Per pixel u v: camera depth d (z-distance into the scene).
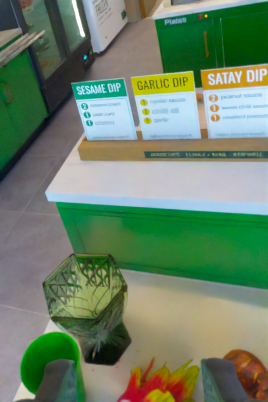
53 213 2.221
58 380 0.155
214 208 0.554
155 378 0.472
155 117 0.652
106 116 0.689
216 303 0.623
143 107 0.650
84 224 0.700
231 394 0.137
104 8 4.507
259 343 0.553
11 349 1.547
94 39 4.380
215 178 0.588
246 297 0.619
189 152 0.630
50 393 0.147
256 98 0.569
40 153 2.871
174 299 0.650
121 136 0.701
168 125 0.651
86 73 4.105
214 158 0.620
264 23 2.089
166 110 0.636
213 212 0.572
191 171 0.618
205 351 0.564
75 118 3.228
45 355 0.547
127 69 3.885
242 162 0.604
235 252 0.599
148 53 4.128
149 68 3.751
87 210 0.676
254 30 2.128
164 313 0.633
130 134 0.691
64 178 0.697
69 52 3.541
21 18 2.847
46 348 0.546
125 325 0.633
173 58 2.391
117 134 0.702
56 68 3.316
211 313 0.611
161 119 0.649
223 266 0.626
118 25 4.934
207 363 0.159
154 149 0.654
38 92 3.062
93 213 0.674
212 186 0.574
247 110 0.584
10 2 2.813
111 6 4.721
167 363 0.564
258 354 0.541
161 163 0.658
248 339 0.562
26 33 2.815
